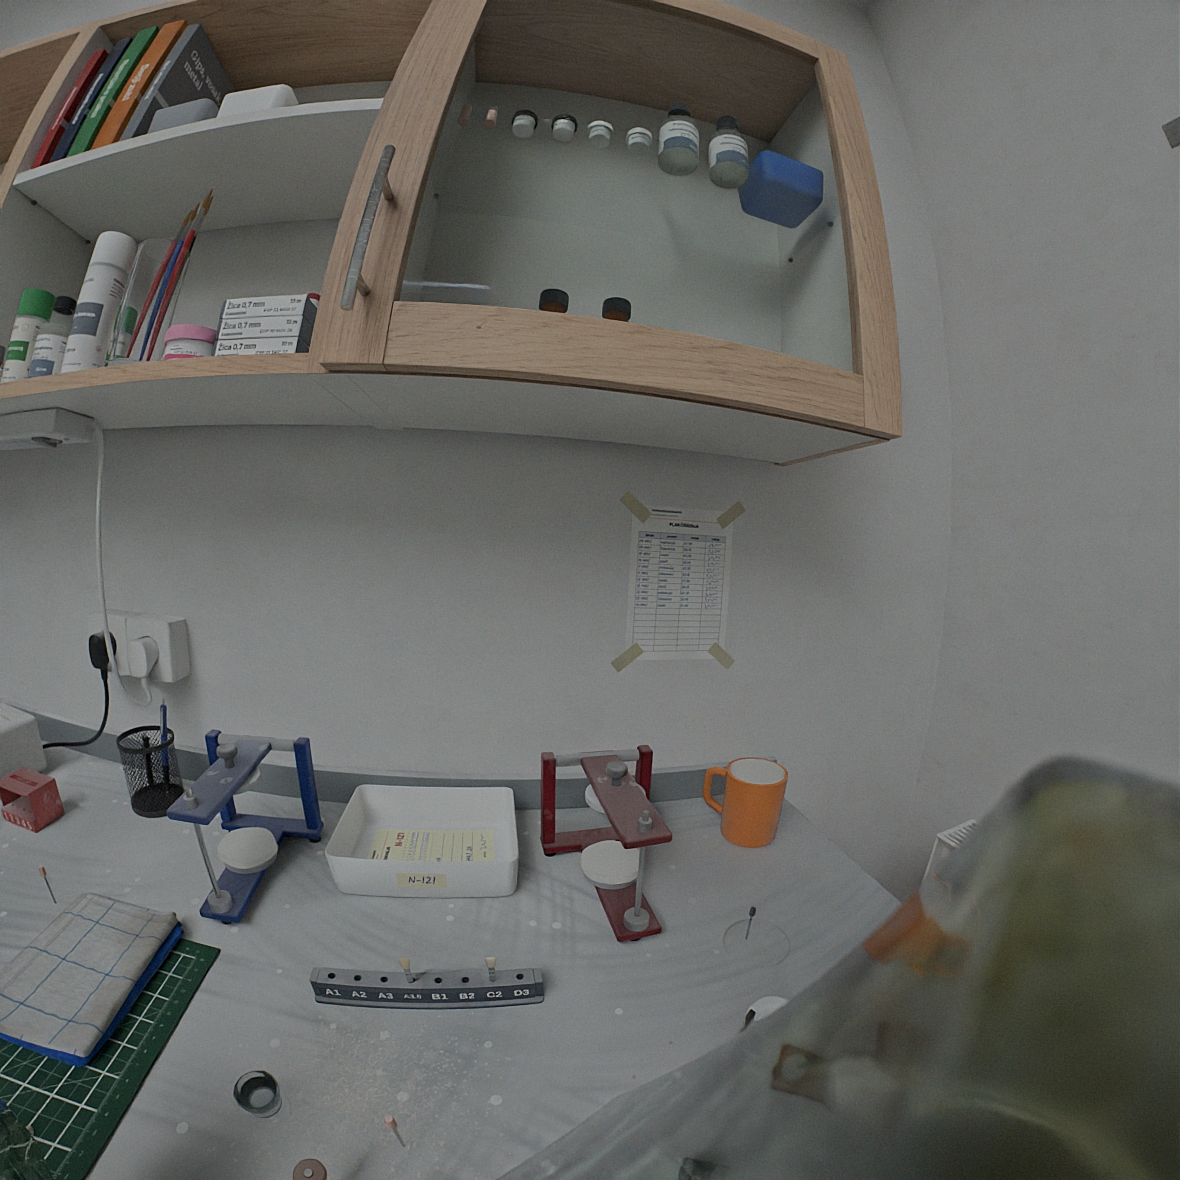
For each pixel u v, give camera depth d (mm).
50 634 398
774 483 660
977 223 617
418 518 547
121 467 432
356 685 535
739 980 304
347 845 410
